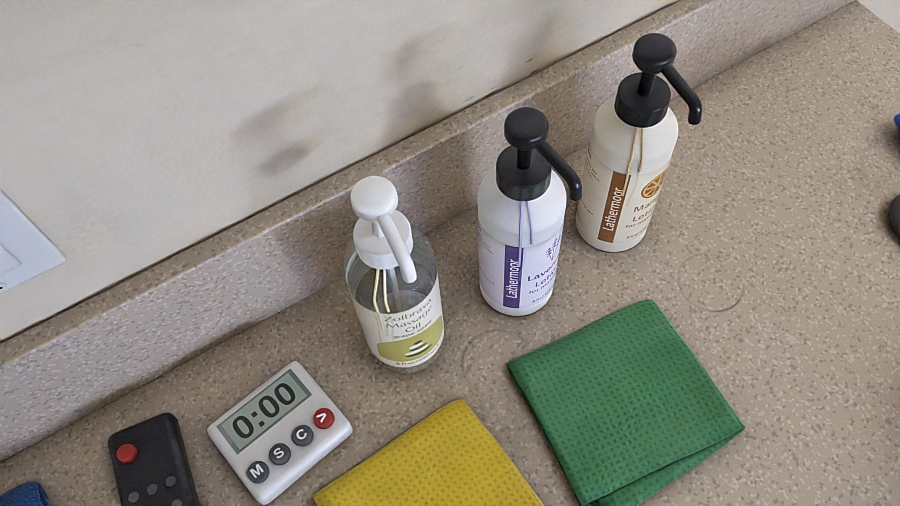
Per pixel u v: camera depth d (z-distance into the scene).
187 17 0.359
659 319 0.542
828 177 0.606
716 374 0.530
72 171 0.390
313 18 0.399
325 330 0.559
